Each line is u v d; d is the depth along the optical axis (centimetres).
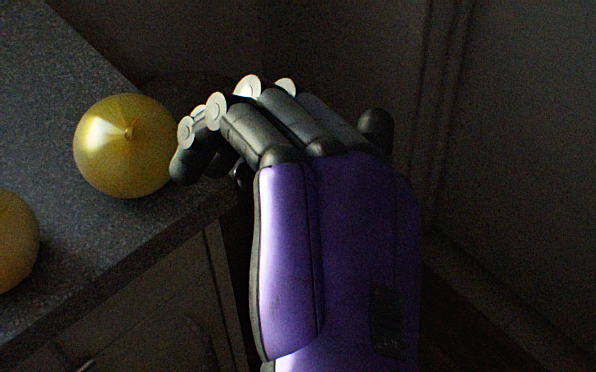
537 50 121.0
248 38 167.9
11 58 83.0
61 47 83.7
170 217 71.7
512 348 160.9
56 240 70.7
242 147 48.3
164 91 143.5
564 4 111.8
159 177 69.0
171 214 71.8
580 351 160.2
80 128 68.4
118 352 87.5
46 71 81.9
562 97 122.7
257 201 46.0
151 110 68.4
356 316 45.4
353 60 146.7
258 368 160.2
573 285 149.2
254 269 45.2
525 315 164.8
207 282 91.5
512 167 142.6
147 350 91.7
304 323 43.7
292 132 50.3
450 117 147.1
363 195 48.0
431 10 121.5
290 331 43.6
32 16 86.3
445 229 173.6
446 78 137.0
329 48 150.7
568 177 132.5
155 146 67.4
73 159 75.6
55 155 75.9
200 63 162.4
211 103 51.3
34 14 86.5
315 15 147.7
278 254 44.5
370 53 141.1
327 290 45.2
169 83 145.1
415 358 49.0
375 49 139.2
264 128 48.2
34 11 86.8
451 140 152.2
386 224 49.1
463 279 169.8
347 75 151.4
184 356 99.3
